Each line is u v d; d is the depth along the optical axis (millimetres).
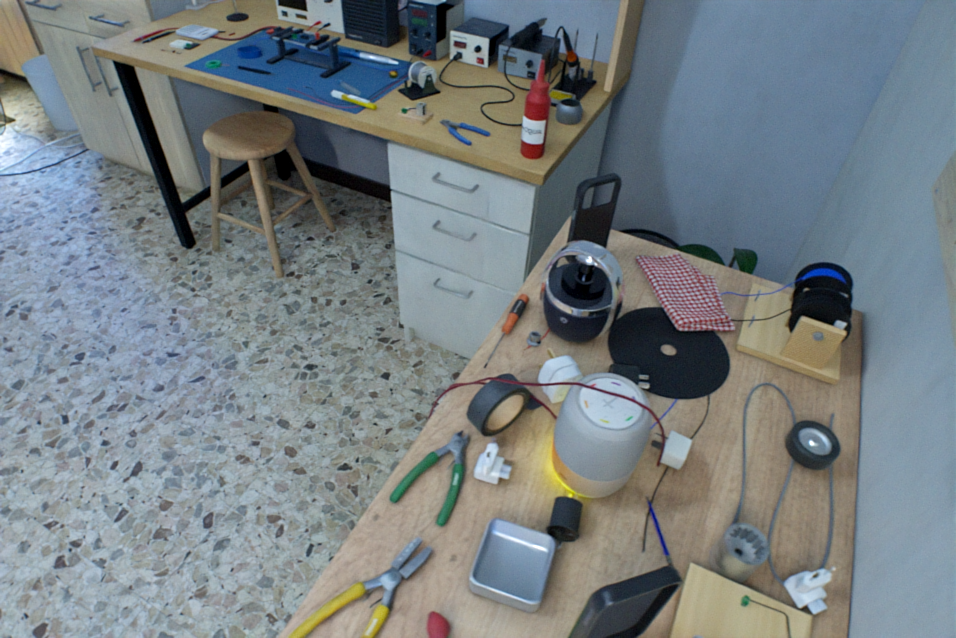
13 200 2313
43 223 2212
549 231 1492
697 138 1677
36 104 2920
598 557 627
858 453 744
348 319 1918
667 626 578
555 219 1506
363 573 603
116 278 2007
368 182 2386
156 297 1950
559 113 1346
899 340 748
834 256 1272
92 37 1987
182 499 1444
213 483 1480
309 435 1598
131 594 1273
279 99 1399
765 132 1579
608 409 603
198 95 2069
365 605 580
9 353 1745
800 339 800
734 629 565
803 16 1368
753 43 1456
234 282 2020
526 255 1381
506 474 678
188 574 1314
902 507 578
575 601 593
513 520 653
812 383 816
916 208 860
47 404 1621
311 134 2379
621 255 1002
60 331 1820
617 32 1398
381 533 635
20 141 2649
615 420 593
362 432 1613
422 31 1543
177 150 2168
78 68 2133
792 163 1596
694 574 603
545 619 579
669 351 848
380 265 2118
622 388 623
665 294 915
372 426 1629
